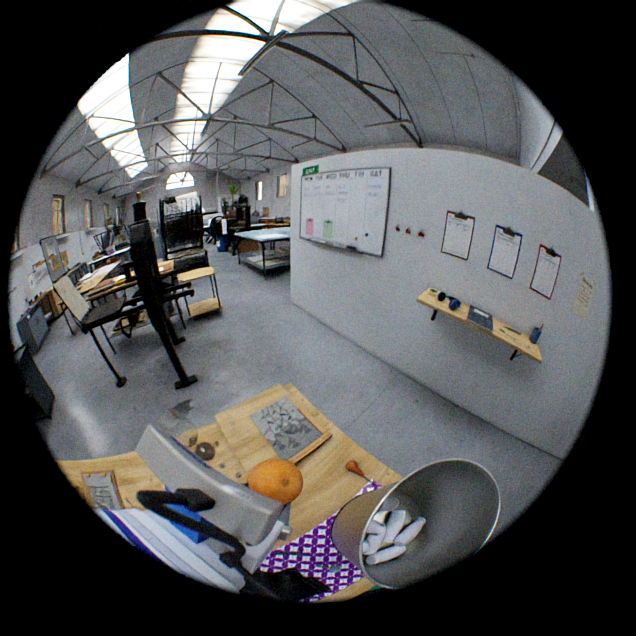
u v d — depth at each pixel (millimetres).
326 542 165
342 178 1642
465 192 871
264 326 2444
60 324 1453
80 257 3647
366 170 1417
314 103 4647
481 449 736
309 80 3412
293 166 2121
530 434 461
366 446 1067
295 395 633
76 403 593
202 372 1632
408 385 1574
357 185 1548
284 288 3567
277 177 11865
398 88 2647
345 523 164
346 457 417
